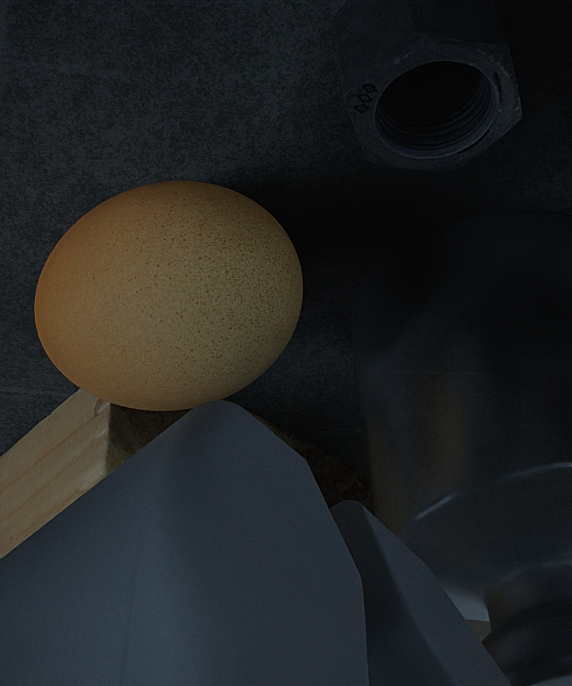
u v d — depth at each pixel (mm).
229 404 116
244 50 182
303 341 250
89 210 211
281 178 207
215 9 176
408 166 175
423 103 180
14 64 182
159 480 91
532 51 186
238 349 181
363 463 297
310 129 198
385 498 202
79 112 191
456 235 216
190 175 205
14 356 248
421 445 195
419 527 190
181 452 95
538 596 185
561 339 195
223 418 108
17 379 255
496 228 214
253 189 209
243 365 185
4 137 195
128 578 79
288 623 76
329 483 278
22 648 83
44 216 212
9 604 94
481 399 190
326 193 211
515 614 186
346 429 282
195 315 176
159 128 195
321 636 80
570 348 194
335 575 94
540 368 191
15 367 251
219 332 178
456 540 190
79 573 87
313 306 240
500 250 210
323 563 94
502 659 177
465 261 211
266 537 87
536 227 214
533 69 189
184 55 183
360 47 165
